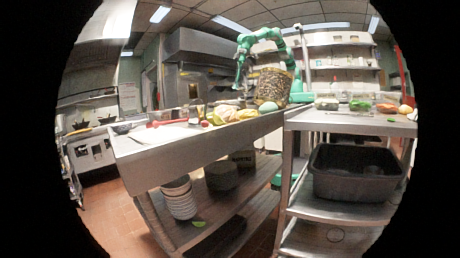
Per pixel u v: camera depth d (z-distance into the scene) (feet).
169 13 7.293
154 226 0.861
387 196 0.892
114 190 4.209
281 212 1.616
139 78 14.051
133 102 13.805
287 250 1.688
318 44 5.969
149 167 0.576
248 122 1.178
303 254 1.503
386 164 1.397
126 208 3.356
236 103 2.850
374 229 1.201
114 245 1.646
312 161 1.761
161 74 10.547
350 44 5.121
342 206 1.312
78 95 4.515
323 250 1.430
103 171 5.690
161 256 1.939
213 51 10.672
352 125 1.003
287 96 2.247
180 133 1.194
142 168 0.548
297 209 1.522
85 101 5.021
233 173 2.094
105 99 6.202
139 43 10.458
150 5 5.612
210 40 10.301
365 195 1.140
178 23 9.069
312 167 1.603
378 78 4.814
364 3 3.764
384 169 1.426
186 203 1.335
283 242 1.892
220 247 1.718
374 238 0.982
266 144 7.580
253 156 2.771
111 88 6.453
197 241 1.186
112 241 1.746
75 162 3.014
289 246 1.767
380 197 0.975
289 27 10.975
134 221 2.877
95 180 4.548
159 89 10.660
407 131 0.580
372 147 1.740
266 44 8.767
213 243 1.772
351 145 2.029
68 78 3.615
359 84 5.725
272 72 2.183
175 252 0.938
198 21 9.430
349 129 1.026
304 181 2.118
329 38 6.166
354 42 4.657
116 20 3.452
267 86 2.197
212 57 13.721
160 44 9.990
